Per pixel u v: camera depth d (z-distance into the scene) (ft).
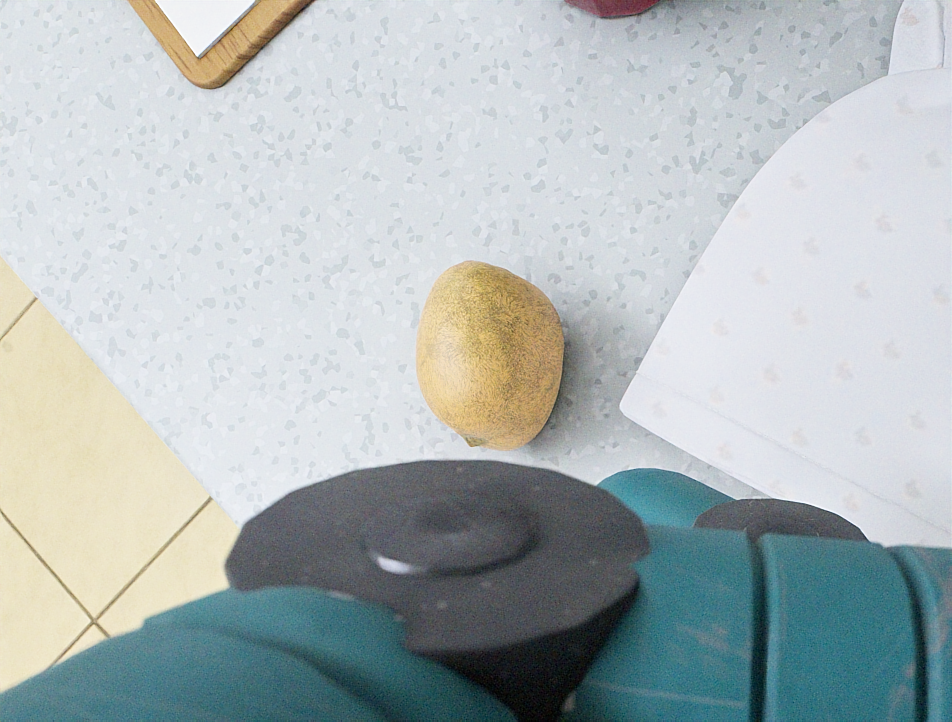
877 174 0.808
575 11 0.870
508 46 0.879
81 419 4.158
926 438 0.809
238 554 0.173
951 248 0.798
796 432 0.823
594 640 0.172
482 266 0.748
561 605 0.169
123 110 0.929
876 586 0.188
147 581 4.151
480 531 0.188
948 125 0.798
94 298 0.941
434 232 0.895
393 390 0.906
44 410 4.179
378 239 0.902
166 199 0.928
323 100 0.903
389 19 0.892
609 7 0.849
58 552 4.198
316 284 0.912
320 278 0.911
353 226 0.905
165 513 4.126
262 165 0.914
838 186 0.811
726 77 0.855
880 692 0.178
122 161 0.932
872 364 0.811
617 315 0.876
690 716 0.174
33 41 0.939
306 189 0.909
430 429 0.903
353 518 0.190
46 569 4.209
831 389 0.817
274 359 0.920
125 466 4.141
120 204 0.934
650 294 0.872
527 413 0.799
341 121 0.902
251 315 0.921
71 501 4.180
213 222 0.922
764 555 0.202
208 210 0.922
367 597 0.165
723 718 0.175
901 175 0.804
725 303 0.835
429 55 0.889
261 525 0.183
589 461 0.885
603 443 0.883
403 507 0.192
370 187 0.901
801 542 0.209
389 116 0.896
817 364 0.817
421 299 0.899
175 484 4.115
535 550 0.186
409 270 0.899
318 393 0.916
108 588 4.174
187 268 0.928
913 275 0.802
